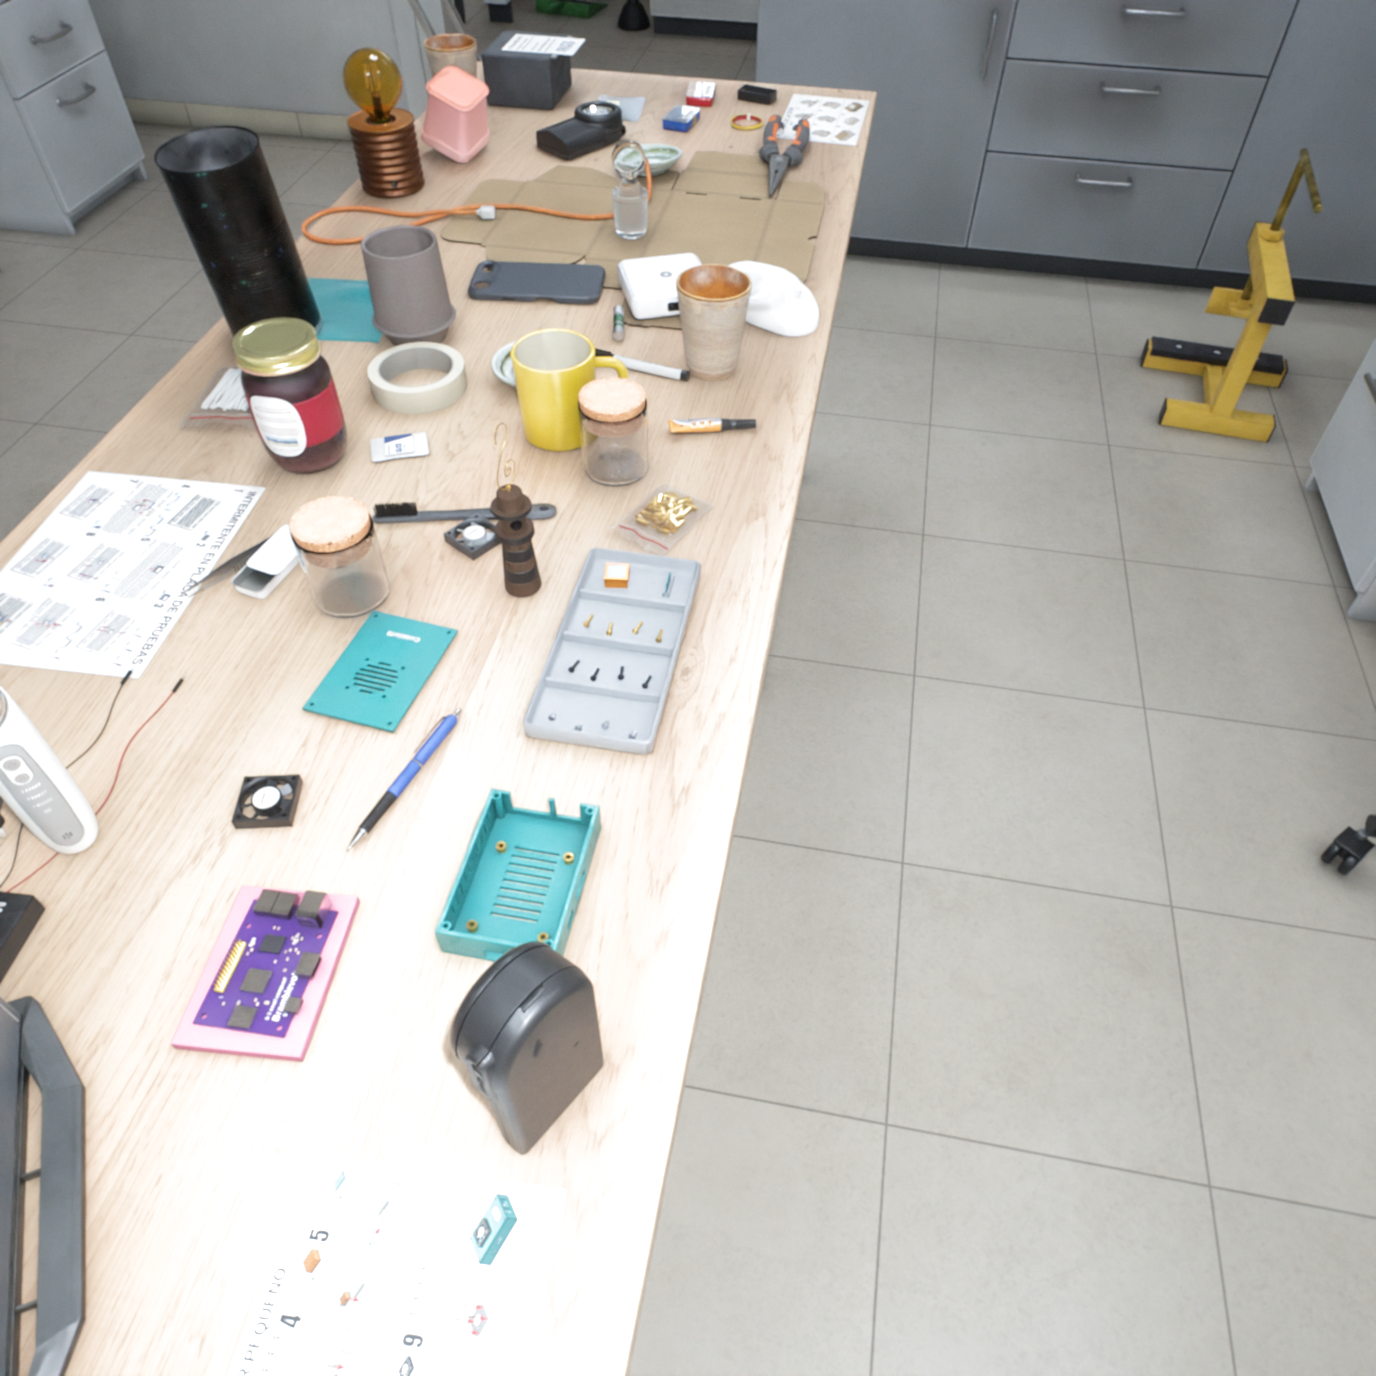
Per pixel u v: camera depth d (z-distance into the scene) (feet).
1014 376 8.300
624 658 2.765
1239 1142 4.338
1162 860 5.264
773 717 5.875
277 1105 1.981
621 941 2.219
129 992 2.131
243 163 3.325
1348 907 5.093
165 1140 1.936
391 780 2.499
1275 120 8.069
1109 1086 4.490
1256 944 4.953
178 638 2.812
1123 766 5.665
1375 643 6.321
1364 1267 4.028
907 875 5.189
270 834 2.392
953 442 7.684
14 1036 2.001
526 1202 1.868
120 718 2.621
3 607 2.883
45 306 8.889
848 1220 4.122
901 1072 4.522
